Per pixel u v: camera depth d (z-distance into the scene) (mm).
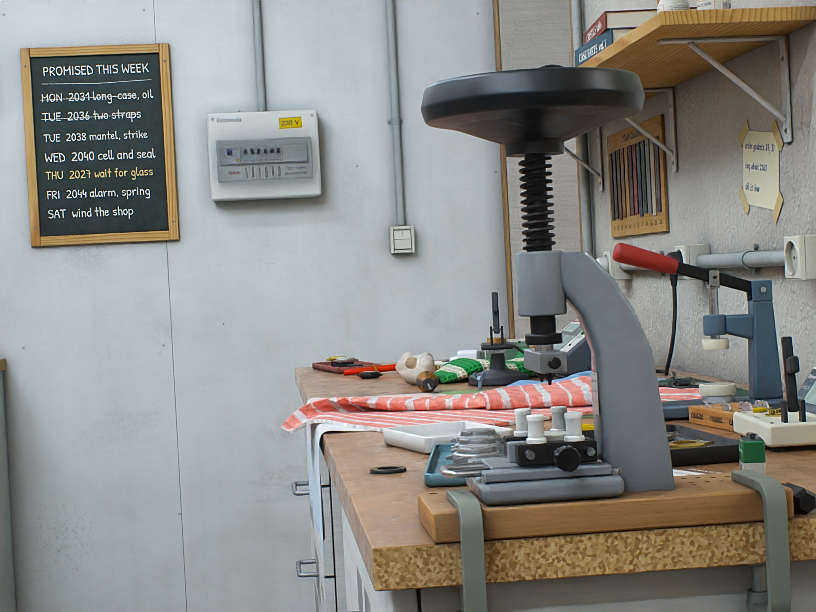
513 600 1070
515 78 1000
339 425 1851
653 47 2029
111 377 4149
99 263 4140
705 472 1296
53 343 4131
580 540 1038
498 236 4252
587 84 1004
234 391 4184
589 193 3150
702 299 2416
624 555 1041
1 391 4072
